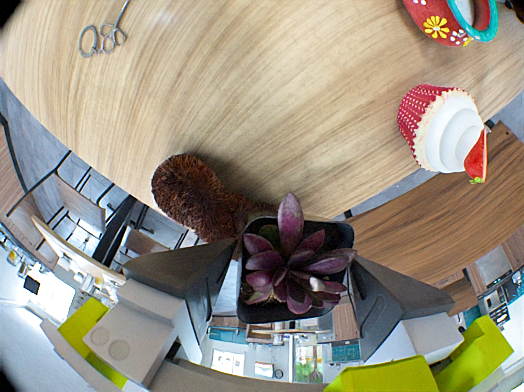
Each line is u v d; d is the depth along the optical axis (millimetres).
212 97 116
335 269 72
